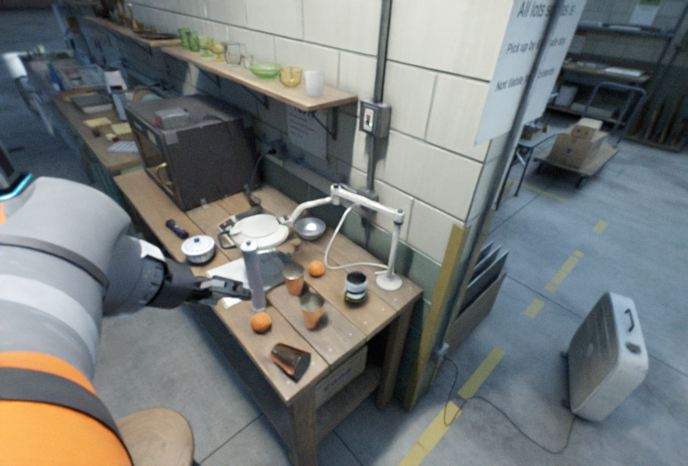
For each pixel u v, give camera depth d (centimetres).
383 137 115.9
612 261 284.5
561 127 568.3
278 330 111.7
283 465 154.1
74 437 12.7
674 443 169.3
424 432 168.1
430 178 107.9
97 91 310.0
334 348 107.1
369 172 123.4
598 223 331.2
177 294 49.6
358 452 159.7
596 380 161.7
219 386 182.3
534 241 302.4
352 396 150.3
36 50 424.8
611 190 389.5
